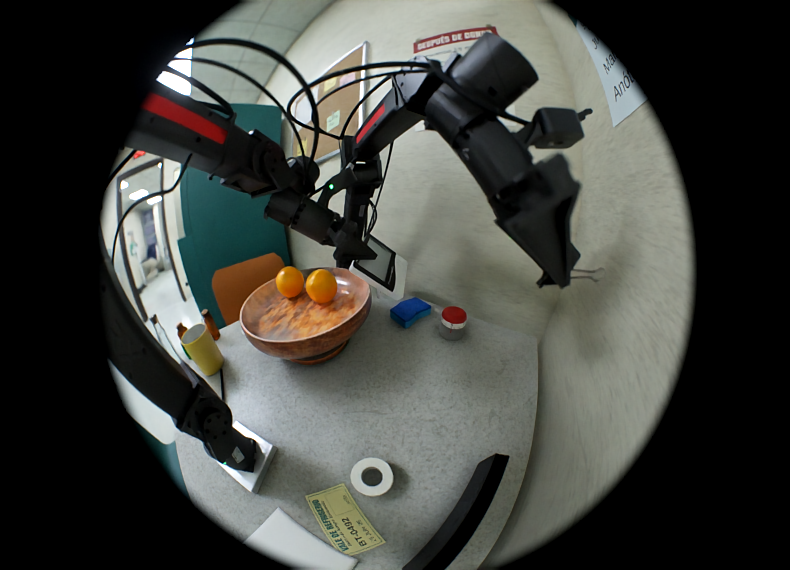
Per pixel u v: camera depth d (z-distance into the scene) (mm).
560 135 75
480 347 345
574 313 229
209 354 200
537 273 360
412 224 546
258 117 641
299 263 1198
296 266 1258
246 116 569
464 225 449
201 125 52
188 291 1509
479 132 102
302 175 226
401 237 587
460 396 242
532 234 102
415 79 109
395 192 544
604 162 115
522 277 389
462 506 69
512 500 61
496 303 454
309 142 713
